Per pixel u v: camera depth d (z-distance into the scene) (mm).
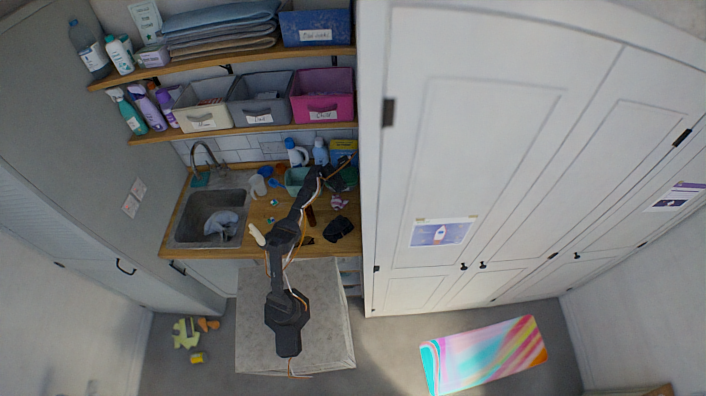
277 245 872
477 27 374
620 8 318
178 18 730
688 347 945
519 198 786
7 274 766
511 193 761
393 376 1764
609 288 1561
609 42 375
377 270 1189
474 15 358
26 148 545
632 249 1321
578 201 823
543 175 697
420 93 477
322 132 1443
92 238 842
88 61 714
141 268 1122
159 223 1283
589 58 406
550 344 1881
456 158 628
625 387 1307
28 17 459
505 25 369
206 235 1522
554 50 400
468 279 1405
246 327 1073
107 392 1258
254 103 987
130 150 1060
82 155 785
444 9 351
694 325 933
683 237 1041
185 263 1408
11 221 696
